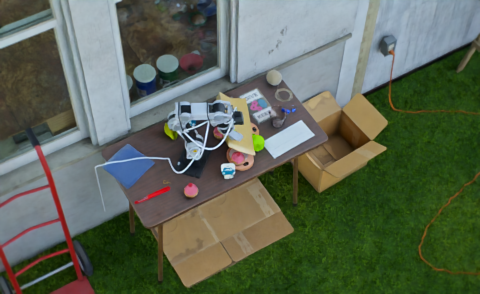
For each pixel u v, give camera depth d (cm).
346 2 429.7
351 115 479.6
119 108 394.4
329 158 491.2
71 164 404.6
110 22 349.0
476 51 539.0
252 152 394.0
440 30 513.6
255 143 397.9
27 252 446.2
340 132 498.7
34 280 432.6
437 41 521.1
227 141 390.4
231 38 405.4
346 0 428.4
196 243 456.8
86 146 407.8
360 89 513.1
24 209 416.5
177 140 406.9
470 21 525.1
